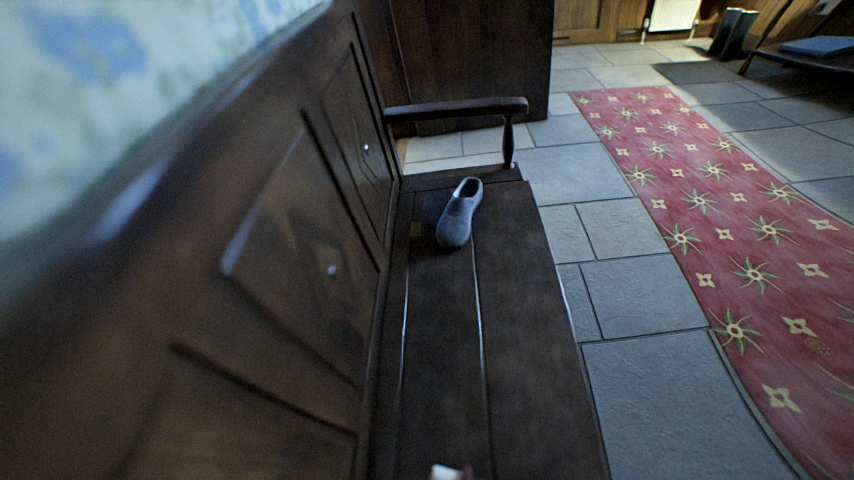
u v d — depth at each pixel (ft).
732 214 4.129
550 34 5.322
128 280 0.596
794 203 4.016
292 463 1.110
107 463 0.523
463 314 2.424
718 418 2.599
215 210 0.893
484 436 1.822
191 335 0.752
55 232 0.514
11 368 0.383
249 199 1.103
